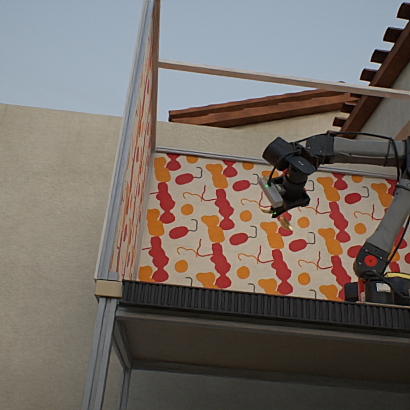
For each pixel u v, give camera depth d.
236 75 1.820
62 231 2.602
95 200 2.694
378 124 3.985
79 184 2.725
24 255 2.529
